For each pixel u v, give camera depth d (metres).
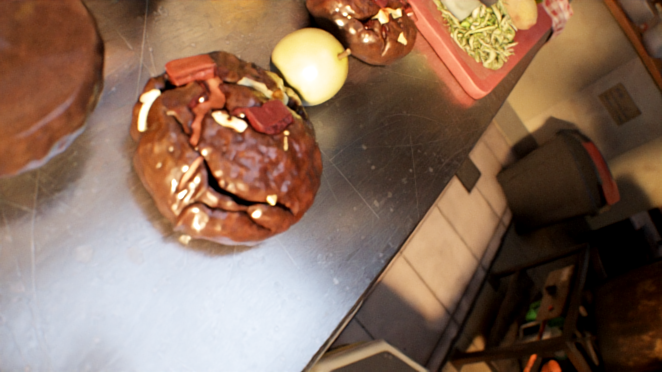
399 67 0.342
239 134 0.181
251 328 0.190
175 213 0.172
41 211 0.154
